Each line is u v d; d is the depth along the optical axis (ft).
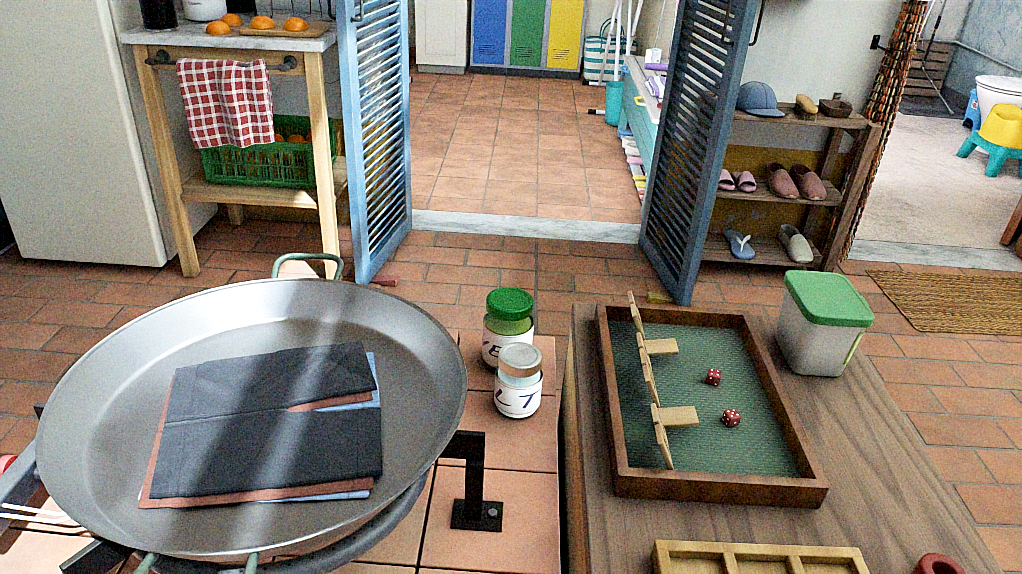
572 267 8.565
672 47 7.738
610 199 10.461
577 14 15.846
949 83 17.256
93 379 2.338
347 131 6.815
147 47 6.501
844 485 2.355
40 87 6.685
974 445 6.074
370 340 2.776
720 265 8.825
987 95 12.978
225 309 2.775
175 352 2.634
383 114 7.590
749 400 2.689
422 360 2.652
